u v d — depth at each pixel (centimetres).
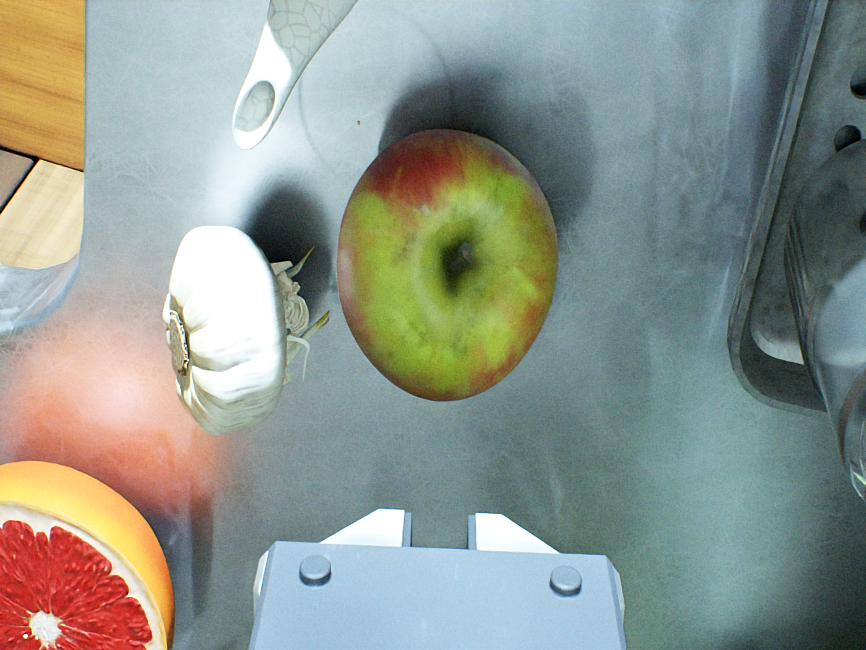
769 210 38.6
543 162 41.6
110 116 43.2
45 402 49.6
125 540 47.3
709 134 40.3
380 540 26.2
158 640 48.7
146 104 42.8
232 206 44.1
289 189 43.5
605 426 46.1
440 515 49.3
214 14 40.9
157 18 41.2
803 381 42.2
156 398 48.7
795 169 39.6
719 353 44.0
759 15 38.2
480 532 26.8
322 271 44.8
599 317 44.0
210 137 43.0
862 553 47.1
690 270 42.6
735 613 49.4
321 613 20.9
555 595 21.6
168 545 52.2
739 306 40.4
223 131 42.8
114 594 47.8
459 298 37.3
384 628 20.7
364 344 38.6
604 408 45.8
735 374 41.6
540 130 41.1
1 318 48.7
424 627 20.7
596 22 39.1
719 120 40.0
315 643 20.3
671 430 45.8
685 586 49.1
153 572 48.1
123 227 45.2
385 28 40.2
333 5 34.3
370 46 40.6
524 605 21.3
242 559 51.9
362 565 22.1
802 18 38.1
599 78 39.9
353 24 40.3
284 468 49.3
